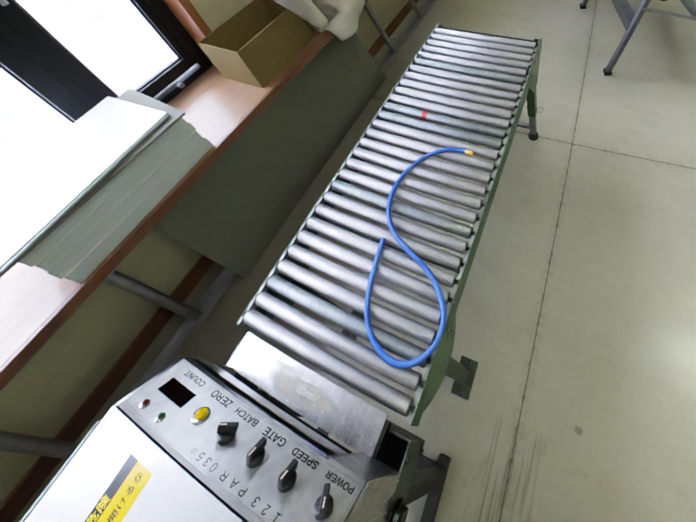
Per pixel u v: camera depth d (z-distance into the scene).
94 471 0.403
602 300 1.090
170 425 0.448
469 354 1.010
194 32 1.203
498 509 0.762
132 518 0.371
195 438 0.440
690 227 1.234
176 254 1.144
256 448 0.431
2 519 0.747
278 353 0.655
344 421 0.572
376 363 0.635
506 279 1.167
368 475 0.453
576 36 2.135
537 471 0.807
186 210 1.092
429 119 1.114
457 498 0.781
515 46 1.338
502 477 0.804
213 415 0.473
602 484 0.779
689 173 1.396
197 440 0.438
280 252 1.287
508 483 0.795
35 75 0.851
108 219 0.776
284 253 0.818
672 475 0.777
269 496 0.396
